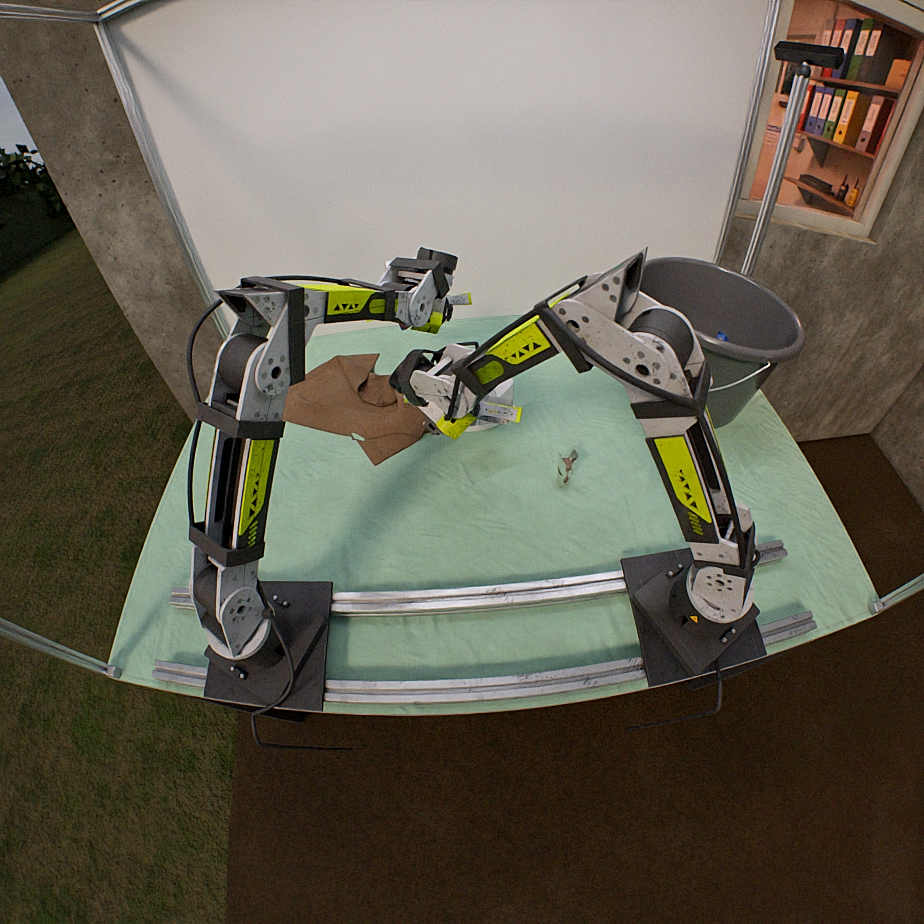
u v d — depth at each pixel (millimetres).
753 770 844
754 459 676
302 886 737
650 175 724
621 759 951
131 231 762
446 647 520
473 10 475
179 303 953
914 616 1007
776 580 521
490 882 752
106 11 352
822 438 1632
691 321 802
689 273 734
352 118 625
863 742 795
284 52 502
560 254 889
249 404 338
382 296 448
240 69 510
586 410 786
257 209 747
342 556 620
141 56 440
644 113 617
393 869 785
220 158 641
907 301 984
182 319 993
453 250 877
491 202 788
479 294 971
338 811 897
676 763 913
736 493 633
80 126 533
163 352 1068
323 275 899
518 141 682
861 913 480
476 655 510
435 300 580
